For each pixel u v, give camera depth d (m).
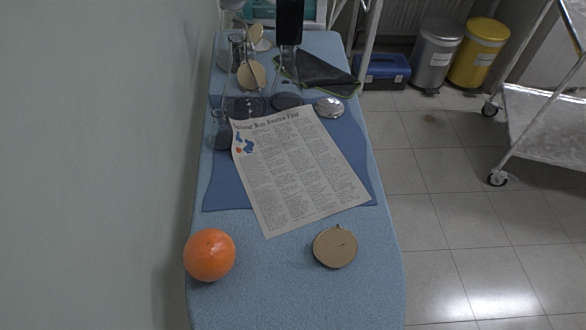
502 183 1.807
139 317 0.486
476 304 1.448
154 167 0.568
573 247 1.639
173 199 0.679
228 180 0.692
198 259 0.511
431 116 2.153
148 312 0.522
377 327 0.536
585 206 1.792
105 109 0.398
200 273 0.516
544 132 1.768
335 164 0.731
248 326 0.527
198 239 0.524
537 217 1.733
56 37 0.307
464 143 2.026
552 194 1.828
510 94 1.946
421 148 1.982
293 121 0.803
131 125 0.474
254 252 0.602
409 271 1.521
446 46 2.045
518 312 1.437
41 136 0.282
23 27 0.265
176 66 0.731
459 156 1.960
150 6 0.569
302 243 0.617
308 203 0.667
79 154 0.339
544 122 1.815
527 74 2.201
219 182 0.688
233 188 0.681
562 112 1.874
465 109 2.214
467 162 1.935
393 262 0.604
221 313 0.537
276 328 0.528
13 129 0.251
